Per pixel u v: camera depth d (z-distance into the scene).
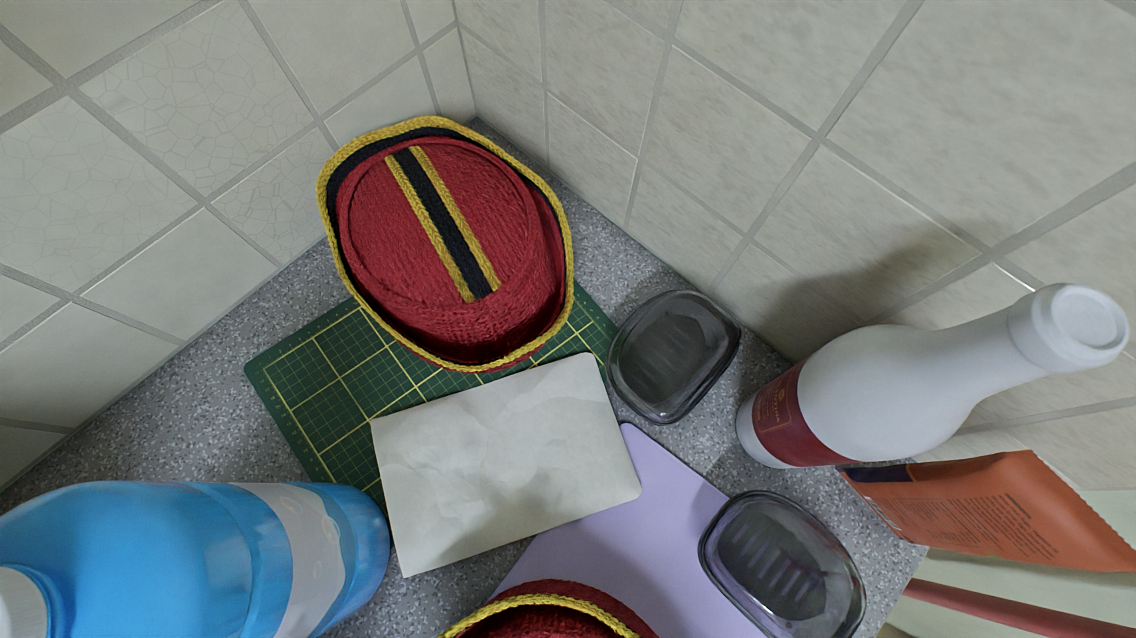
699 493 0.423
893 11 0.209
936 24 0.202
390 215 0.377
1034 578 0.453
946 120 0.225
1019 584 0.479
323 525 0.308
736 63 0.279
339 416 0.434
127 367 0.421
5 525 0.195
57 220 0.309
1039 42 0.185
